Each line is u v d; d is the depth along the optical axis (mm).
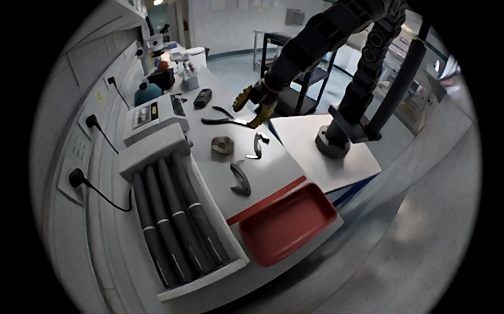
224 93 671
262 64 1416
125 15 192
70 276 61
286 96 1943
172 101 491
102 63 404
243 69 2826
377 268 158
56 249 59
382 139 1055
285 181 439
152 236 248
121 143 484
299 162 579
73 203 151
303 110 1791
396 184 453
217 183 423
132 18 311
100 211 277
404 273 95
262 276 300
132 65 1035
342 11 105
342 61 3281
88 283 93
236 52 3417
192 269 256
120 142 487
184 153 394
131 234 315
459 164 99
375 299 99
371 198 664
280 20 3014
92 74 319
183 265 228
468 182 58
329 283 233
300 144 629
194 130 529
